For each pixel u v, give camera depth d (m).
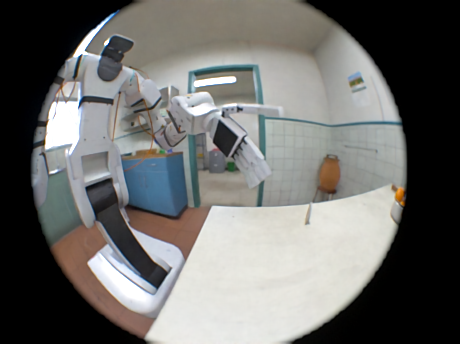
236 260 0.153
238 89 3.059
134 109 0.411
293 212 0.268
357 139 0.605
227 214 0.297
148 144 1.620
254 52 1.048
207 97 0.269
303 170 1.313
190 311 0.059
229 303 0.075
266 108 0.146
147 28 0.447
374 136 0.323
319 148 1.201
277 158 1.351
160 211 1.345
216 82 2.464
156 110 0.457
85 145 0.166
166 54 1.209
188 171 1.592
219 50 1.119
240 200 1.887
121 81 0.219
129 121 1.582
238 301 0.077
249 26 0.669
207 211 1.594
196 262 0.149
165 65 1.285
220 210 0.318
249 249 0.175
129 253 0.257
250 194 2.092
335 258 0.085
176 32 0.731
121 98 1.547
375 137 0.310
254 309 0.060
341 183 0.934
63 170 0.481
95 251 0.480
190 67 1.254
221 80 2.368
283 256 0.142
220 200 1.922
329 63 0.578
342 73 0.458
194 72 1.258
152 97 0.384
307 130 1.191
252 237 0.205
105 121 0.221
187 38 0.920
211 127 0.263
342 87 0.592
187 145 1.513
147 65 1.315
